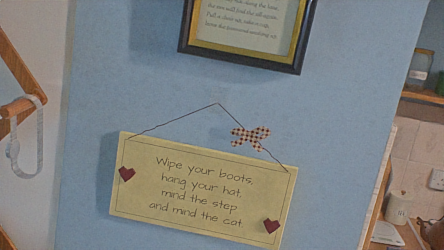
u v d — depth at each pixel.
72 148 0.709
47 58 0.681
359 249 0.705
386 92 0.644
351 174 0.677
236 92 0.663
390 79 0.639
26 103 0.645
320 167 0.679
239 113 0.670
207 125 0.679
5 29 0.677
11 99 0.702
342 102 0.653
